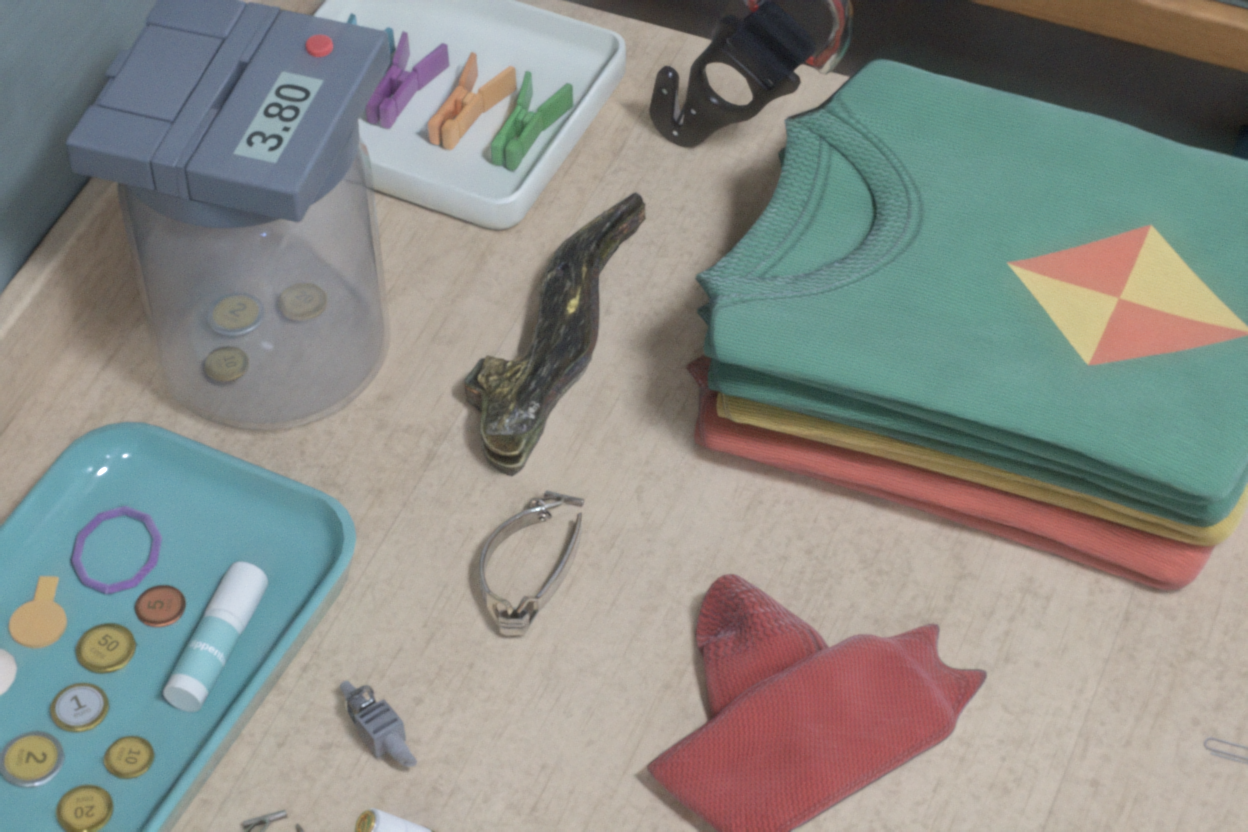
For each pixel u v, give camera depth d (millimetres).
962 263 1147
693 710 1096
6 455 1189
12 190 1174
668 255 1261
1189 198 1170
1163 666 1106
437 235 1272
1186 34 1346
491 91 1314
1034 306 1133
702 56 1257
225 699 1096
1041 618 1123
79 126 1091
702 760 1059
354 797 1072
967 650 1113
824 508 1163
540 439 1190
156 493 1166
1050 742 1084
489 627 1125
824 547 1149
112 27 1215
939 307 1132
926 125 1206
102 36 1209
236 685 1101
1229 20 1331
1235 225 1158
